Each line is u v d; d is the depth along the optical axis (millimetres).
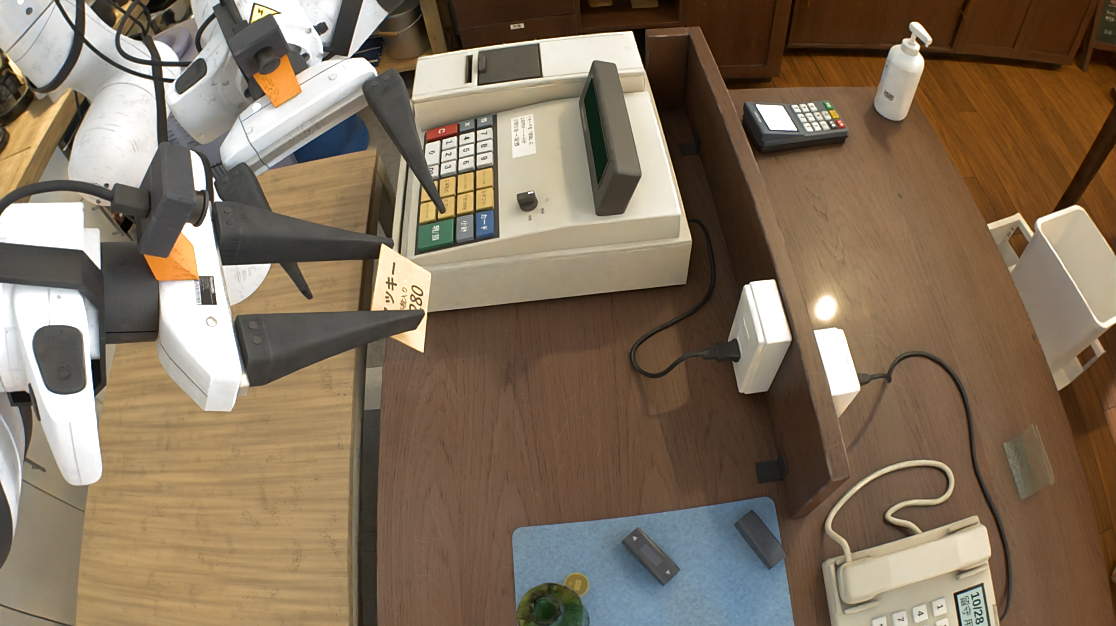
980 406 670
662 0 2113
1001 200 1949
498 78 799
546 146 769
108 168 556
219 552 674
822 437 532
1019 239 1849
